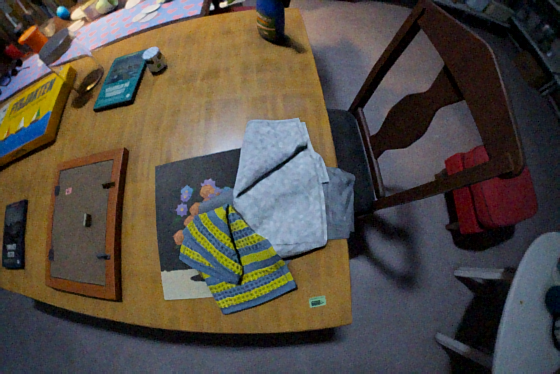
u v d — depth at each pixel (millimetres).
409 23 343
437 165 1139
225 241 306
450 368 835
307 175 335
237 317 315
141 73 433
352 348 934
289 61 426
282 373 921
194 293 323
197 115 401
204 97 411
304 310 313
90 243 332
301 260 332
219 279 318
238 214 322
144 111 414
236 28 465
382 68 486
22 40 404
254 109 398
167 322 315
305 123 386
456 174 315
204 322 314
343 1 1568
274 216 330
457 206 902
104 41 523
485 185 720
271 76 416
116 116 418
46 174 398
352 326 964
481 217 736
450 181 330
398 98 1261
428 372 849
